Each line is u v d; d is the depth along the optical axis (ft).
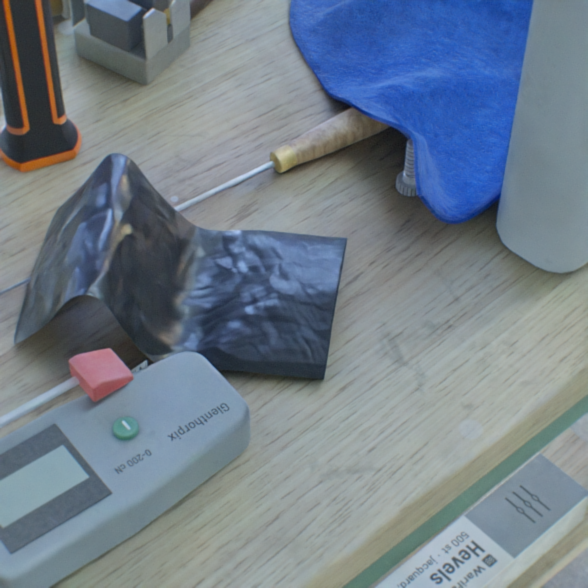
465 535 4.196
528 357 2.469
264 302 2.484
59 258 2.440
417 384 2.430
